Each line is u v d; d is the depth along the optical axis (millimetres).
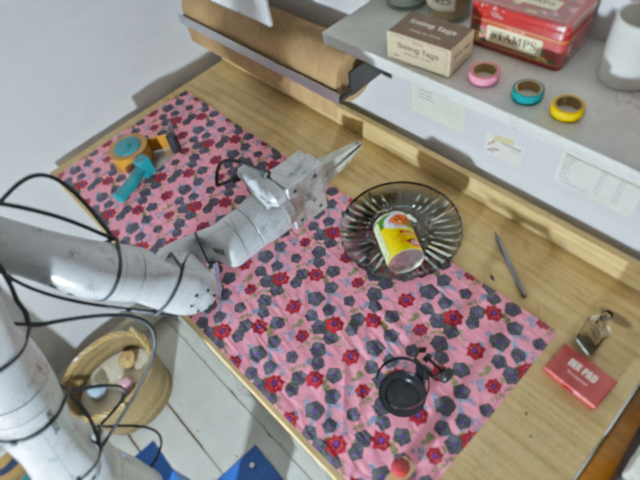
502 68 722
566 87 679
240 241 691
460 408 860
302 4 1195
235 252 691
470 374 893
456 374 896
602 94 660
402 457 771
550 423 824
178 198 1267
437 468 808
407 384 896
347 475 822
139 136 1357
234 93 1501
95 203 1301
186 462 1752
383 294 1016
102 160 1403
